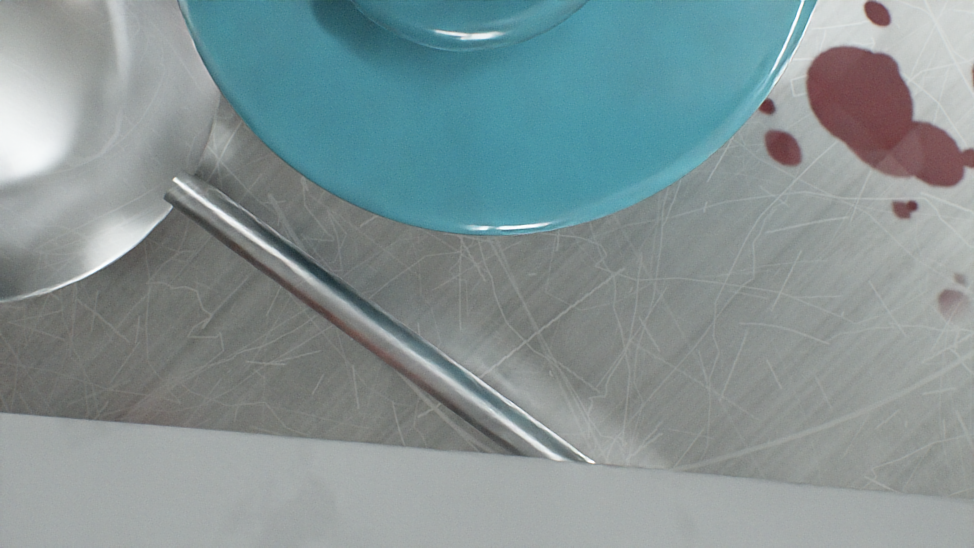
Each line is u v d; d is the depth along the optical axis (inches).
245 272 15.42
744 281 14.79
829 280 14.69
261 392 15.46
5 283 14.65
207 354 15.51
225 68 11.72
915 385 14.63
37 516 2.50
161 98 15.12
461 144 11.50
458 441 15.23
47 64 15.29
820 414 14.76
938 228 14.53
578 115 11.37
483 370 15.16
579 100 11.36
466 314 15.15
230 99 11.76
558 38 11.34
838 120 14.57
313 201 15.29
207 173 15.41
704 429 14.91
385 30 11.50
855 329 14.68
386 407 15.30
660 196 14.85
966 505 2.78
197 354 15.52
